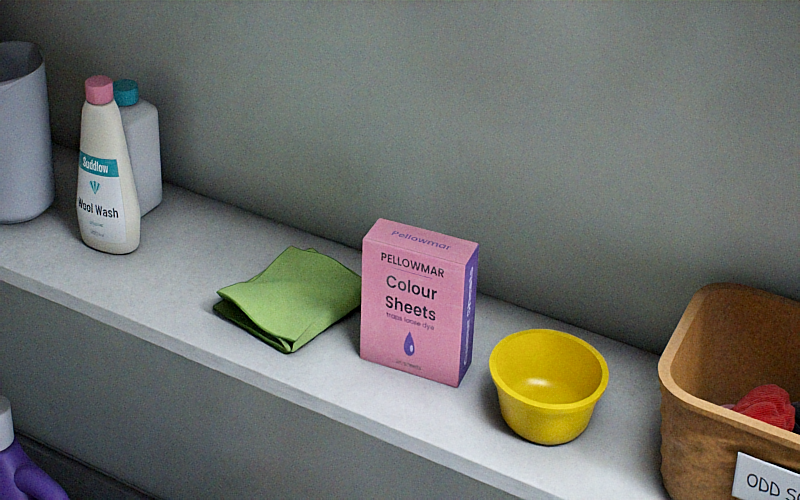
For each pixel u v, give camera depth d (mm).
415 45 1324
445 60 1313
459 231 1382
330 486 1628
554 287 1347
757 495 1060
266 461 1672
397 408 1224
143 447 1790
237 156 1504
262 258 1437
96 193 1402
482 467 1163
